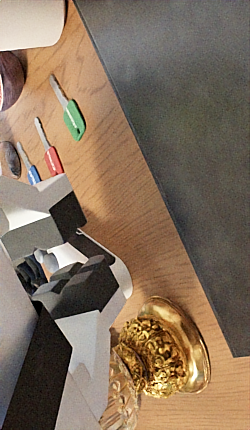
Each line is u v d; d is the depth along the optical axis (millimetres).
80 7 300
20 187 120
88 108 349
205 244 271
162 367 316
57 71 370
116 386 282
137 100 282
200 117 244
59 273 149
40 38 332
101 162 357
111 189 357
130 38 270
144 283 360
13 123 470
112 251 384
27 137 453
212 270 273
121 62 283
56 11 323
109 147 342
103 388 123
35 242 133
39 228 131
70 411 98
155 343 318
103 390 123
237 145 230
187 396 359
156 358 315
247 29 203
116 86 295
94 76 331
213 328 307
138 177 325
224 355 306
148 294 360
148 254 343
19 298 96
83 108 355
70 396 100
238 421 314
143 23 257
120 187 346
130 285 371
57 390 92
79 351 128
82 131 362
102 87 327
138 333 325
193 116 248
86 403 105
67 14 334
